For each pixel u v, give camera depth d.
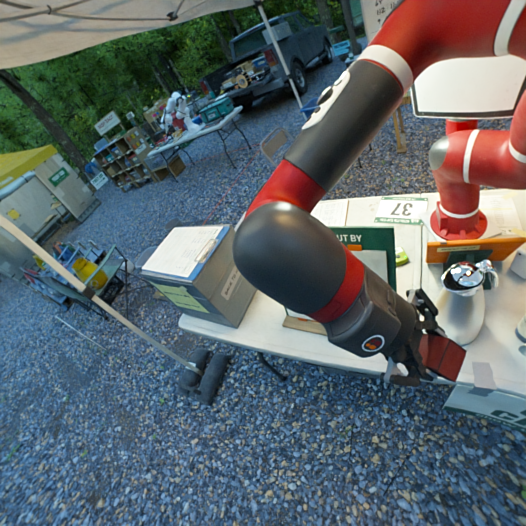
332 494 0.961
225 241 0.878
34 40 0.898
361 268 0.261
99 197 7.825
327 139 0.328
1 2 0.807
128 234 4.185
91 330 2.709
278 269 0.229
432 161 0.633
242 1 2.067
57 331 3.058
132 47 16.464
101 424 1.727
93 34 1.069
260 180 3.416
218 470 1.218
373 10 1.844
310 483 1.025
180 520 1.111
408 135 2.719
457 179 0.590
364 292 0.245
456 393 0.573
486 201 0.824
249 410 1.421
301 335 0.816
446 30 0.264
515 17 0.225
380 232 0.536
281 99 6.327
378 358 0.660
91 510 1.317
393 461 0.956
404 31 0.280
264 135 4.673
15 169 5.069
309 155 0.339
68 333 2.891
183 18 1.535
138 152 5.109
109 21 1.128
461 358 0.316
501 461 0.834
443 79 0.527
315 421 1.236
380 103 0.308
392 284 0.593
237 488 1.119
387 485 0.908
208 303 0.845
